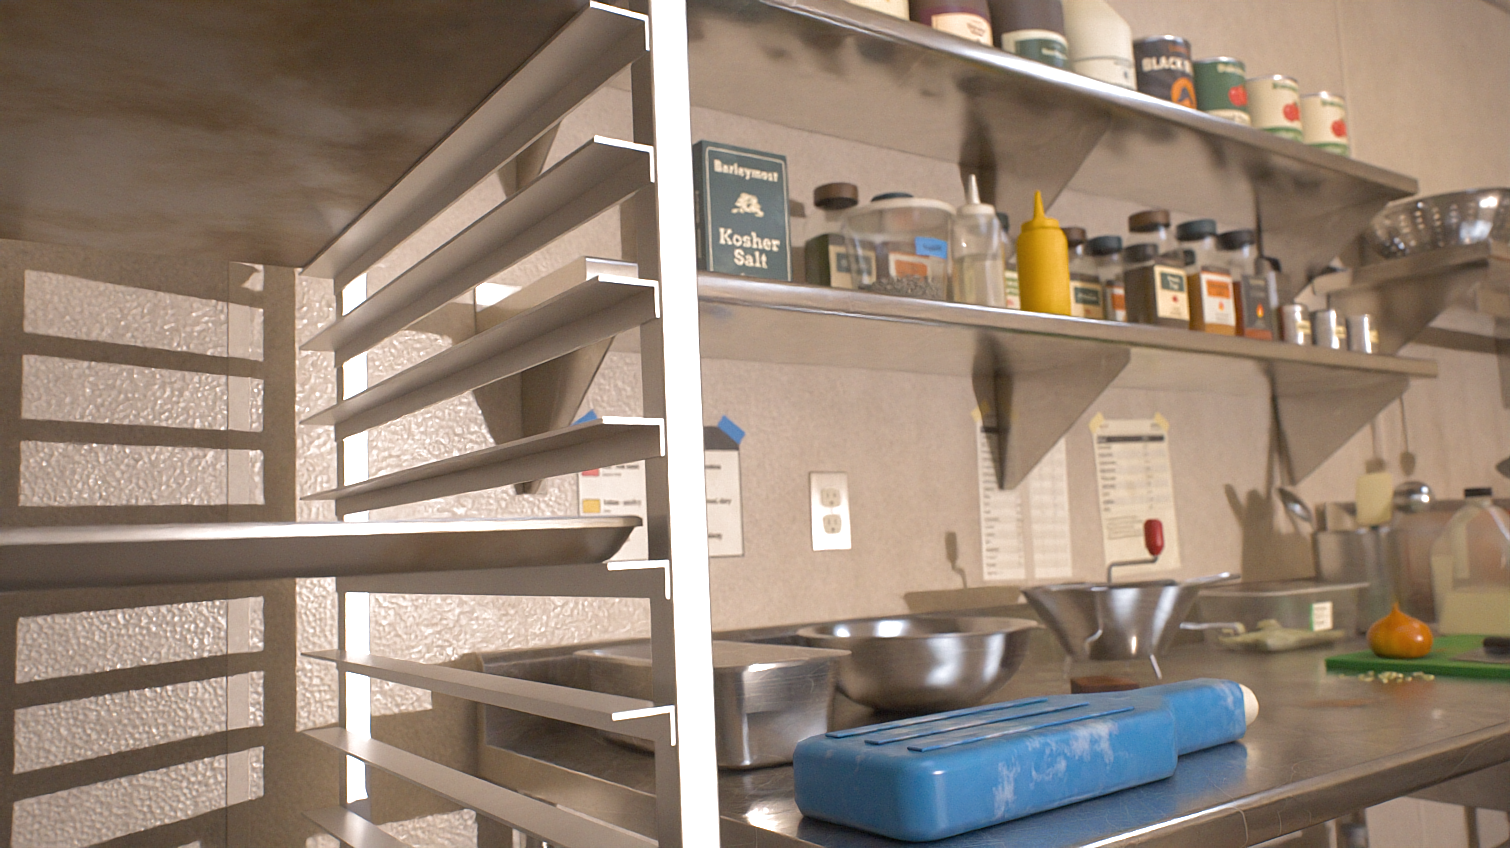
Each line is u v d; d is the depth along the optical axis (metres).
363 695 1.116
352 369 1.145
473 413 1.355
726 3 1.296
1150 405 2.116
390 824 1.248
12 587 0.447
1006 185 1.864
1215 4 2.400
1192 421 2.186
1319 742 1.061
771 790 0.960
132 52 0.650
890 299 1.356
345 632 1.113
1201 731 1.033
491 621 1.339
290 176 0.866
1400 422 2.657
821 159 1.717
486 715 1.278
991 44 1.677
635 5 0.647
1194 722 1.028
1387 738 1.066
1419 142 2.877
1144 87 1.919
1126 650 1.539
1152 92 1.914
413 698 1.277
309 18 0.620
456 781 0.812
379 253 1.037
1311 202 2.204
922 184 1.835
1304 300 2.472
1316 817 0.902
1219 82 2.016
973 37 1.635
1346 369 1.965
